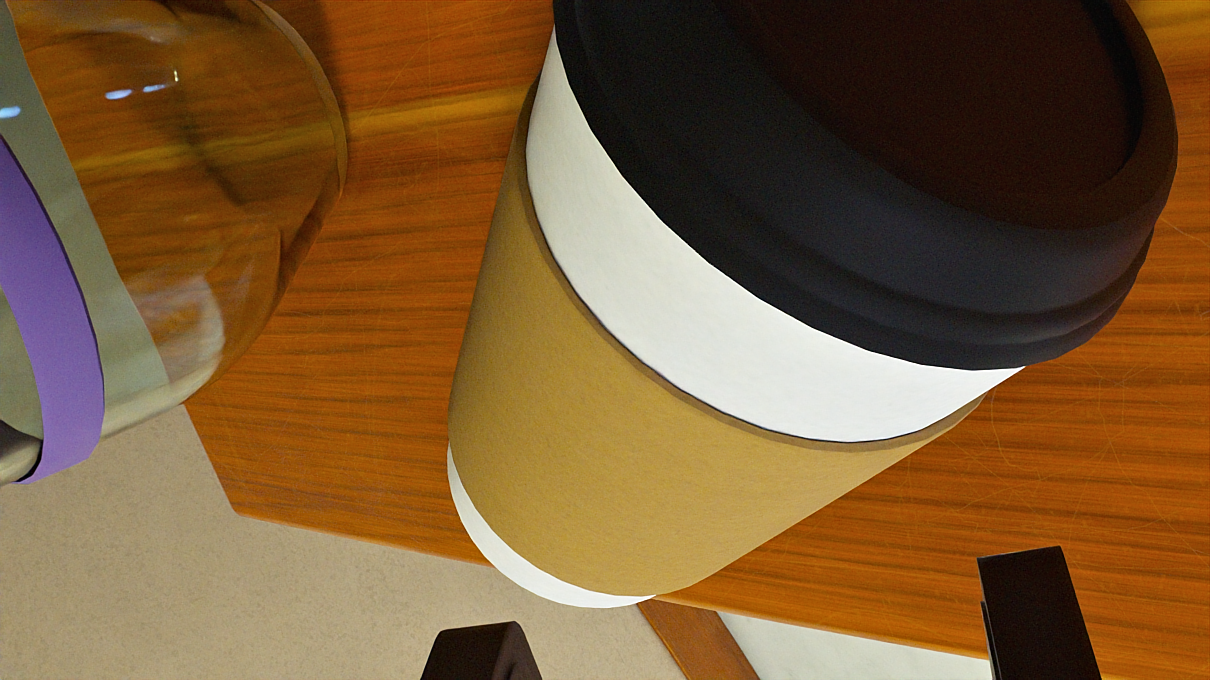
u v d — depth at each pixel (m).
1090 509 0.171
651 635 1.536
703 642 1.577
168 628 1.184
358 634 1.298
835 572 0.207
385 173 0.226
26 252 0.162
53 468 0.187
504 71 0.197
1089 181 0.110
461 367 0.161
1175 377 0.155
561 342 0.126
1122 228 0.106
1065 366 0.163
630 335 0.118
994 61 0.114
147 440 1.259
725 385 0.116
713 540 0.147
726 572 0.223
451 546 0.273
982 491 0.181
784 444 0.121
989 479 0.179
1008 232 0.099
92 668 1.127
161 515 1.230
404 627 1.333
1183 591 0.169
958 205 0.097
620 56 0.104
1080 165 0.110
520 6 0.189
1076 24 0.124
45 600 1.130
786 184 0.098
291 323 0.269
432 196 0.222
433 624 1.355
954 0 0.117
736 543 0.150
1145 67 0.121
